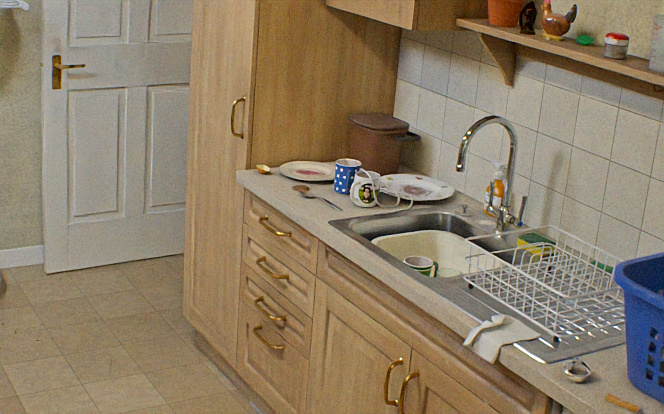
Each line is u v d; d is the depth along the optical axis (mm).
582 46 2576
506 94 2982
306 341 3025
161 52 4484
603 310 2407
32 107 4381
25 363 3714
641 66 2357
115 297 4358
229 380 3745
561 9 2736
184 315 3892
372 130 3227
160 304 4332
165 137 4642
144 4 4360
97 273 4590
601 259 2710
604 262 2701
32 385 3564
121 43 4373
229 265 3475
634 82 2512
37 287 4381
